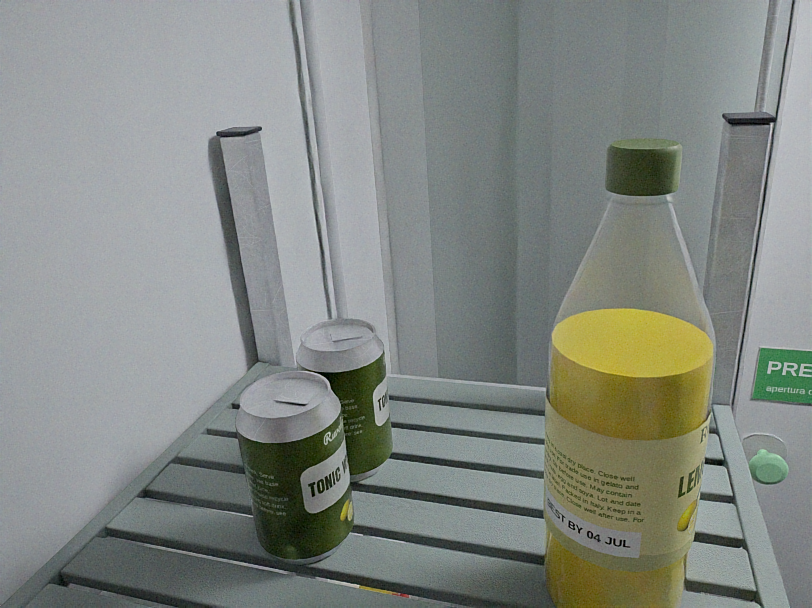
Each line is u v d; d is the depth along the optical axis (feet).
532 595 1.250
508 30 2.973
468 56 3.069
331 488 1.298
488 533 1.412
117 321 1.643
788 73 2.712
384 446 1.596
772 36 2.432
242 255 2.109
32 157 1.375
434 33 3.073
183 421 1.929
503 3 2.935
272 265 2.136
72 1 1.454
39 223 1.400
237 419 1.277
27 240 1.373
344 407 1.494
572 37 2.908
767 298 3.426
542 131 3.104
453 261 3.504
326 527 1.316
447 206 3.392
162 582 1.341
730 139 1.565
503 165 3.222
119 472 1.678
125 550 1.435
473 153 3.243
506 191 3.269
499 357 3.652
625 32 2.839
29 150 1.367
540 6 2.896
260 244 2.072
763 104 2.529
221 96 2.029
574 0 2.848
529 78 3.028
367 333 1.560
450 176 3.323
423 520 1.463
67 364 1.495
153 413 1.796
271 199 2.366
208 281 2.014
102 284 1.587
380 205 3.464
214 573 1.355
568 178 3.155
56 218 1.443
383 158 3.391
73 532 1.539
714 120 2.873
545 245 3.320
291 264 2.545
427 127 3.259
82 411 1.546
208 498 1.586
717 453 1.620
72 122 1.472
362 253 3.290
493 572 1.309
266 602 1.275
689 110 2.886
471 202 3.345
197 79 1.907
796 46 2.956
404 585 1.300
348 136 3.033
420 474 1.617
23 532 1.403
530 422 1.800
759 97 2.524
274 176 2.379
